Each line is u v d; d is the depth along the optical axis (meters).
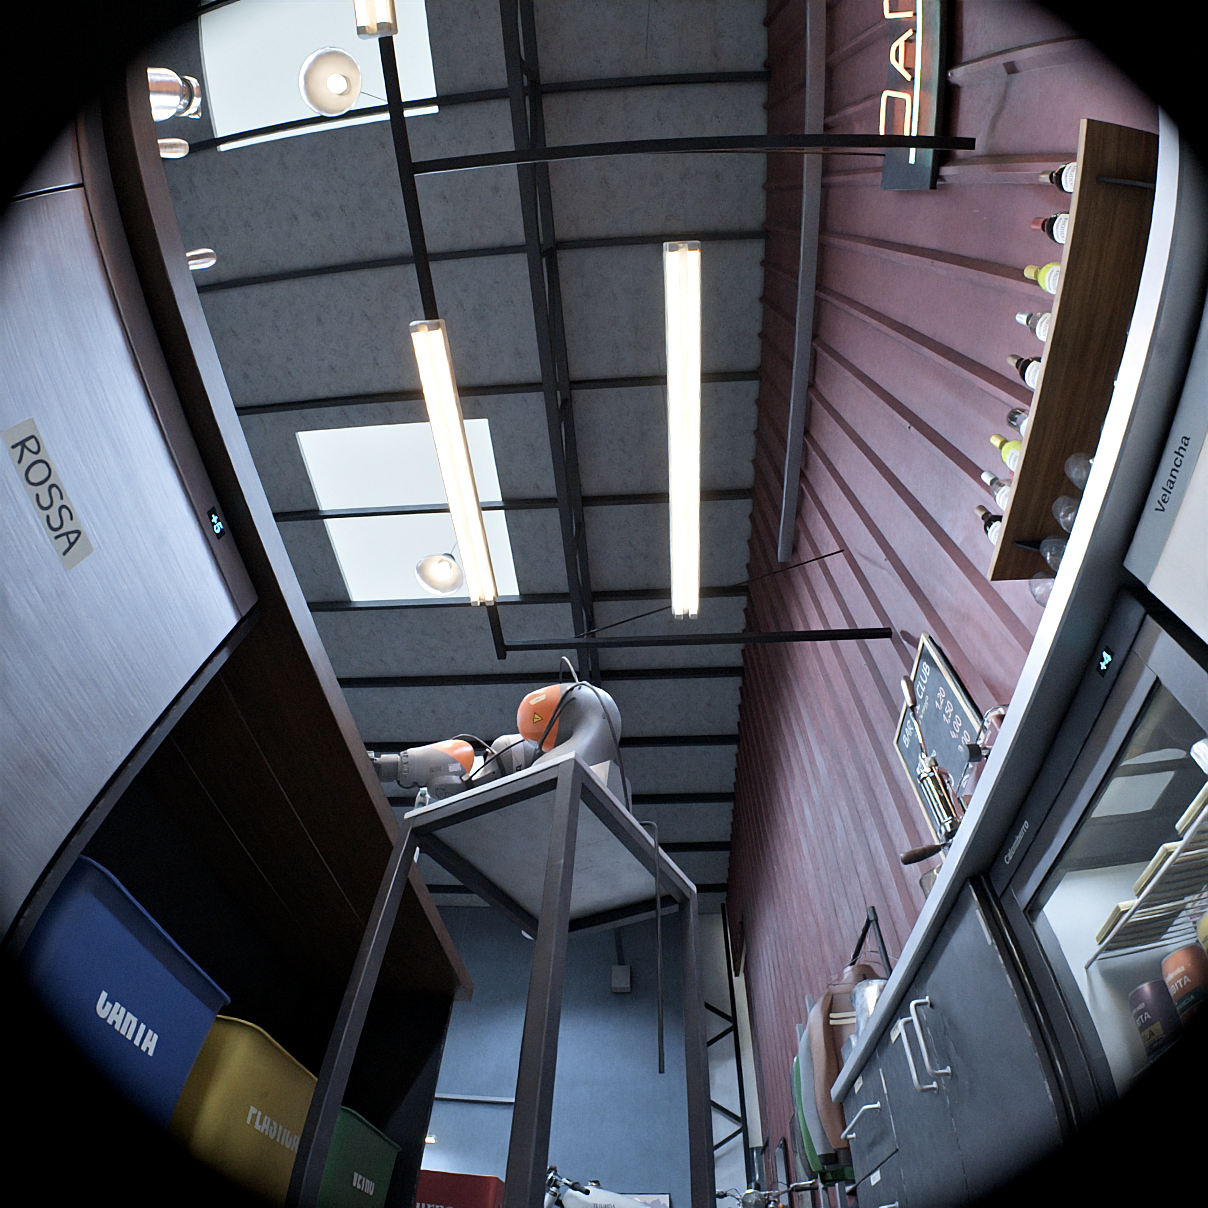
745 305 5.972
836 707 4.015
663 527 7.316
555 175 5.388
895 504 2.964
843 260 3.481
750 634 3.010
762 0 4.569
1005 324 1.906
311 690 0.937
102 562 0.567
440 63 4.882
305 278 5.881
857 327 3.343
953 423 2.328
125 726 0.585
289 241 5.688
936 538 2.459
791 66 4.130
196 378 0.678
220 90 4.958
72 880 0.551
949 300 2.270
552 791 1.055
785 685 5.674
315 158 5.289
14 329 0.454
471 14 4.669
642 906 1.227
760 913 7.538
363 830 1.129
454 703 8.947
